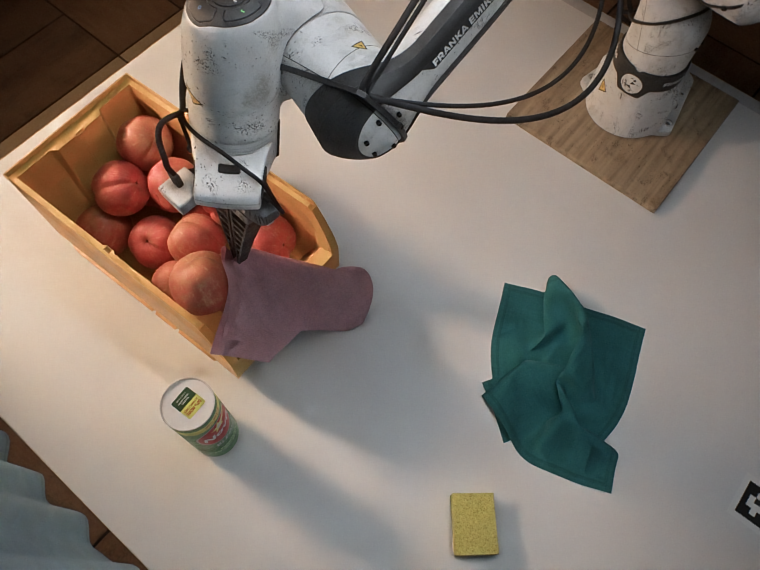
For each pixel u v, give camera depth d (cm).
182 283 79.6
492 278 106.0
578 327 100.1
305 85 57.6
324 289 93.3
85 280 104.1
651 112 111.7
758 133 119.4
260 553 88.1
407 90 56.4
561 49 126.7
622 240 109.5
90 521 168.9
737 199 113.4
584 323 97.5
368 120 55.7
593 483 92.8
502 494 92.0
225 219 78.4
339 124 55.9
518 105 118.9
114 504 90.3
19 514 70.3
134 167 97.5
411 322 102.5
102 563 77.2
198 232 92.3
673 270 107.3
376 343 100.9
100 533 167.8
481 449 94.6
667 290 105.8
